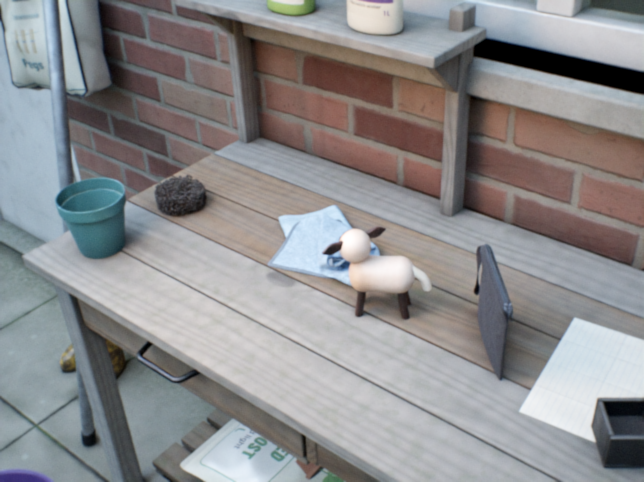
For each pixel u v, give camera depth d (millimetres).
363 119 1438
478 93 1210
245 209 1385
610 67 1169
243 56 1503
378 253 1241
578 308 1125
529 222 1308
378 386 1015
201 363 1059
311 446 1056
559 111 1136
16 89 2421
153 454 2016
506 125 1247
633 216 1179
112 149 2059
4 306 2555
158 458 1715
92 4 1738
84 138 2126
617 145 1141
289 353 1068
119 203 1233
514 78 1158
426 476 888
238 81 1523
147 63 1782
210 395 1174
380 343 1078
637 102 1064
